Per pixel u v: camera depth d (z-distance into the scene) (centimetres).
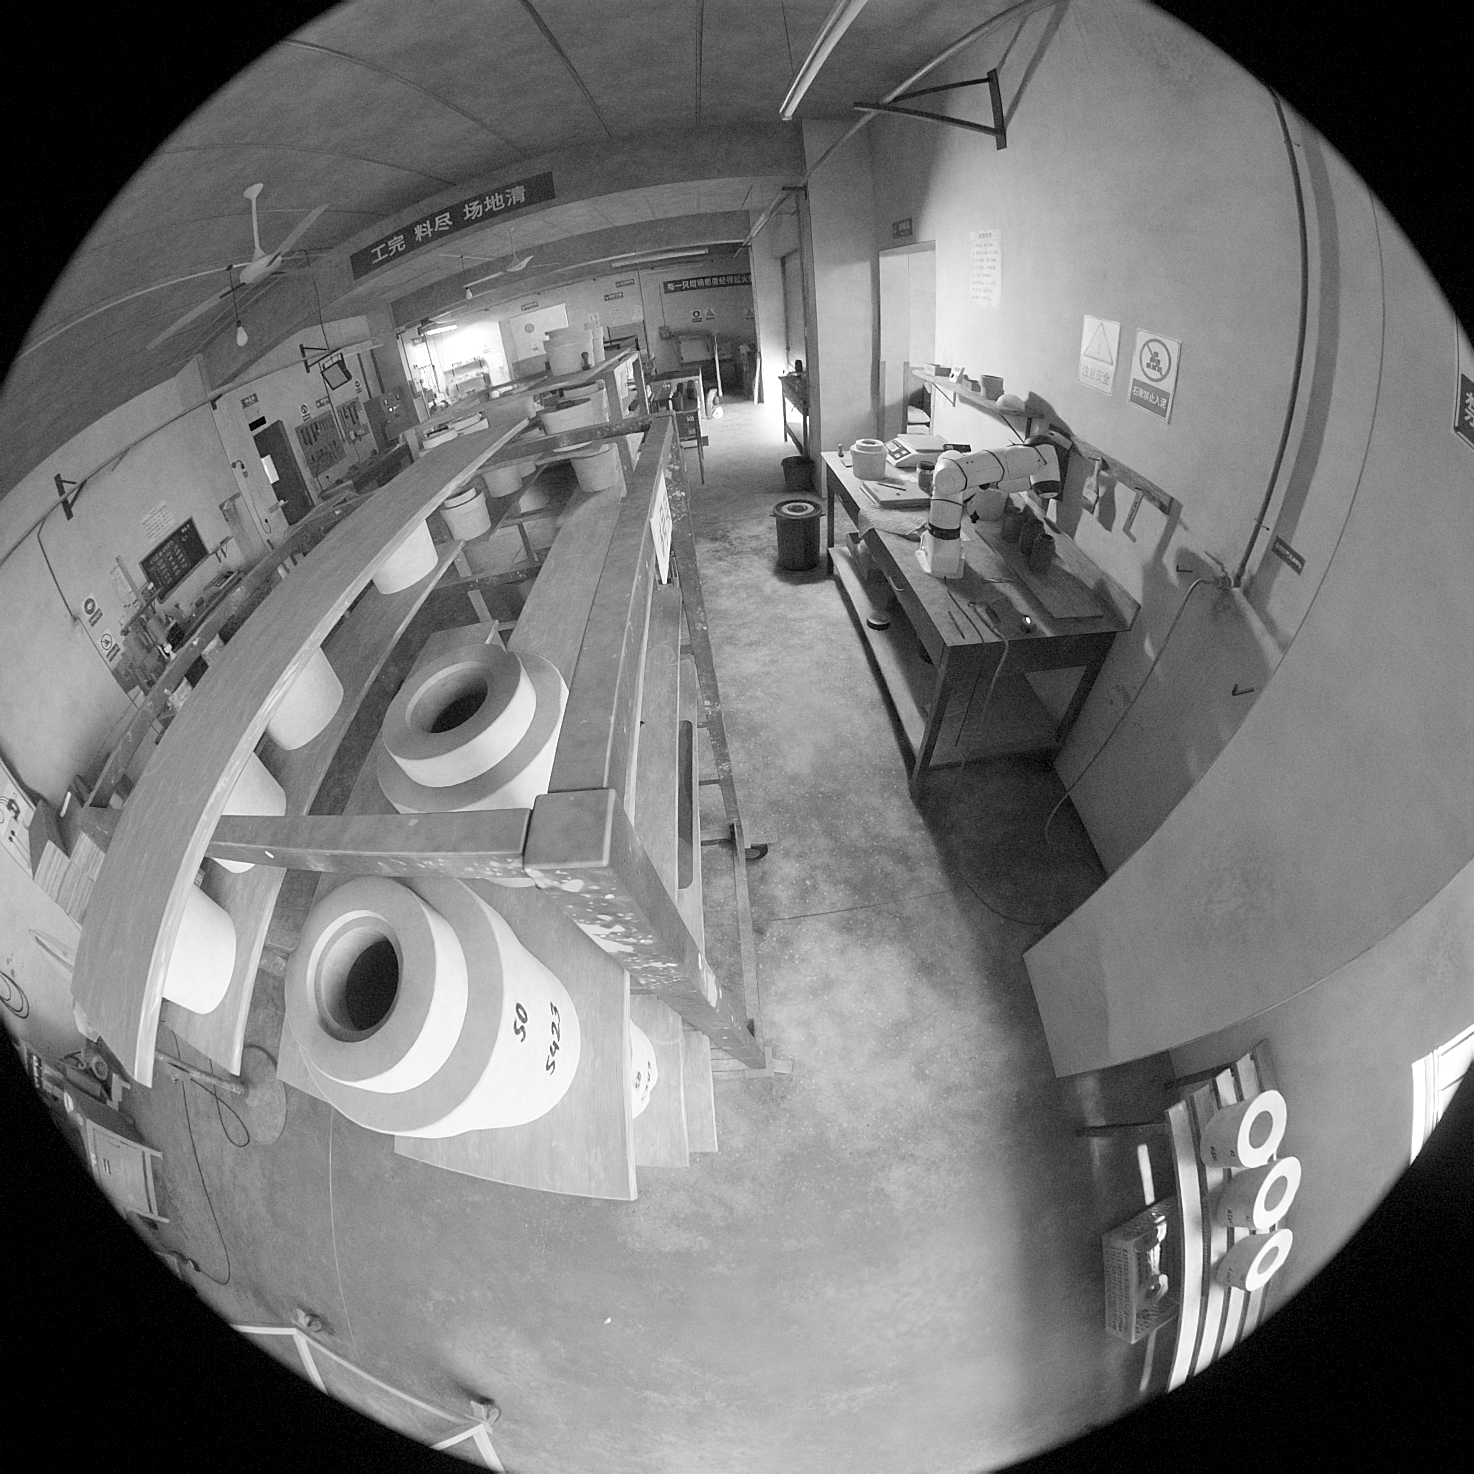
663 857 70.6
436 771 31.7
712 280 708.8
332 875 68.4
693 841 99.4
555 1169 24.1
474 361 750.7
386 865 20.1
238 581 313.8
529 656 42.7
